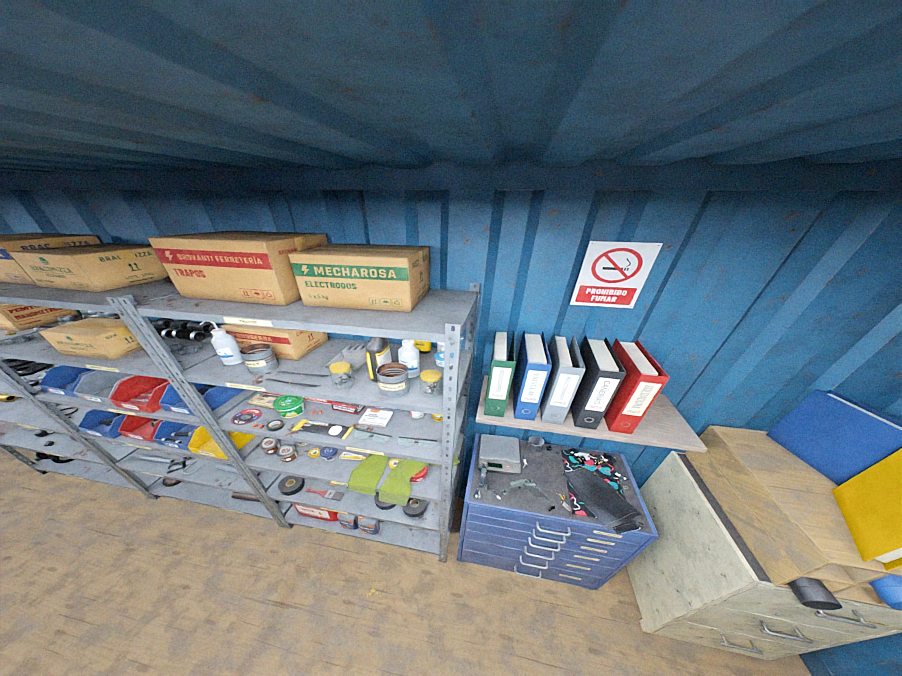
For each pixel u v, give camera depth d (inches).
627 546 47.35
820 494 37.93
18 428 81.89
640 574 59.14
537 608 59.28
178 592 61.19
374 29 7.48
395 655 52.91
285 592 61.35
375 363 38.71
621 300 40.16
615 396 39.70
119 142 21.88
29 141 22.27
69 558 66.84
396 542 66.91
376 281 32.95
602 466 55.58
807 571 32.66
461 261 41.40
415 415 50.36
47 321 59.34
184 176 41.59
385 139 22.44
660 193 32.48
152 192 44.10
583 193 33.84
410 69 9.66
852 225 31.89
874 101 12.11
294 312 34.30
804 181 29.61
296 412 50.53
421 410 36.52
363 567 65.71
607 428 40.46
